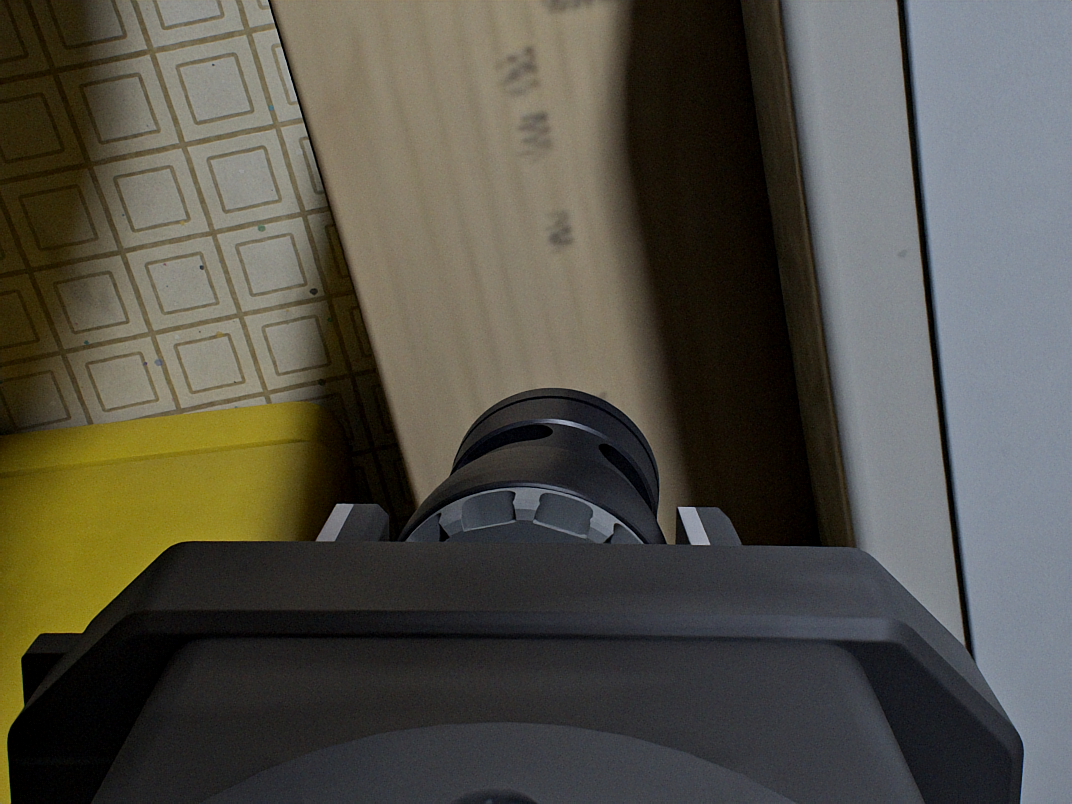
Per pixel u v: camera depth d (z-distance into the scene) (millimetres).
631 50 382
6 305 1318
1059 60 323
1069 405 358
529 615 181
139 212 1287
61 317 1325
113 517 1207
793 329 393
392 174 393
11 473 1297
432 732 121
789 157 340
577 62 383
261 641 180
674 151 394
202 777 151
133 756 155
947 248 340
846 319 349
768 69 344
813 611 183
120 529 1189
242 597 185
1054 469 366
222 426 1326
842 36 321
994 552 375
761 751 156
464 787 113
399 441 427
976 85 324
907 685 181
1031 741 400
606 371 420
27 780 186
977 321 348
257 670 173
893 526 373
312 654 176
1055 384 356
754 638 180
